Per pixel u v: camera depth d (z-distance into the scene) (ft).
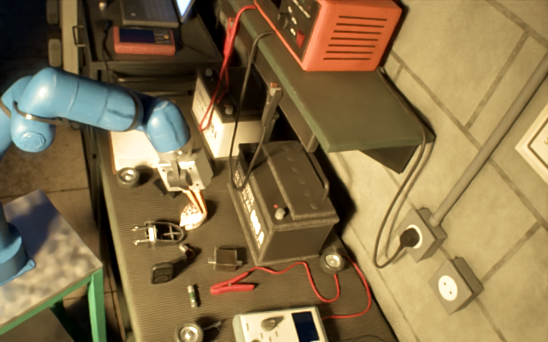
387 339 3.529
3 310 3.076
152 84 5.272
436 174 3.089
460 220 2.928
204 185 3.095
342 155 4.099
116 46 4.940
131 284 3.343
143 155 4.275
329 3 2.773
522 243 2.506
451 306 2.862
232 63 6.248
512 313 2.595
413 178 3.301
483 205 2.746
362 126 2.867
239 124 4.237
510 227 2.575
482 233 2.770
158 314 3.231
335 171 4.227
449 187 2.991
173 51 5.174
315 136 2.856
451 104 2.902
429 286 3.242
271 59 3.205
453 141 2.921
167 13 5.759
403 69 3.274
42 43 9.850
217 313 3.352
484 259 2.770
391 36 3.347
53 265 3.433
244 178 3.757
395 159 3.189
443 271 2.907
